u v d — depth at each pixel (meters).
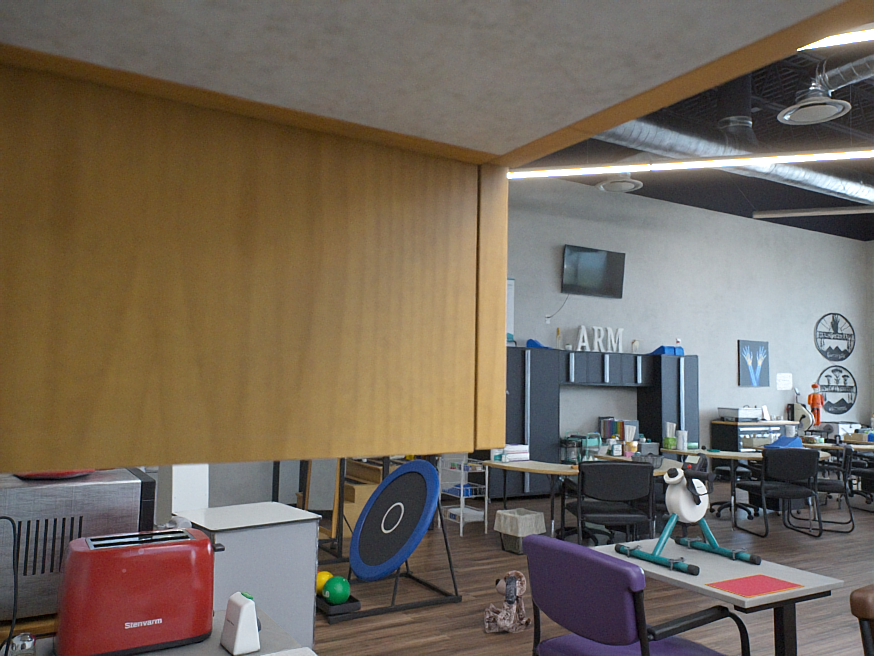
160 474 3.817
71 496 1.561
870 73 6.027
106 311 0.263
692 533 6.975
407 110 0.283
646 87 0.257
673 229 10.949
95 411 0.259
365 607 4.498
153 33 0.225
